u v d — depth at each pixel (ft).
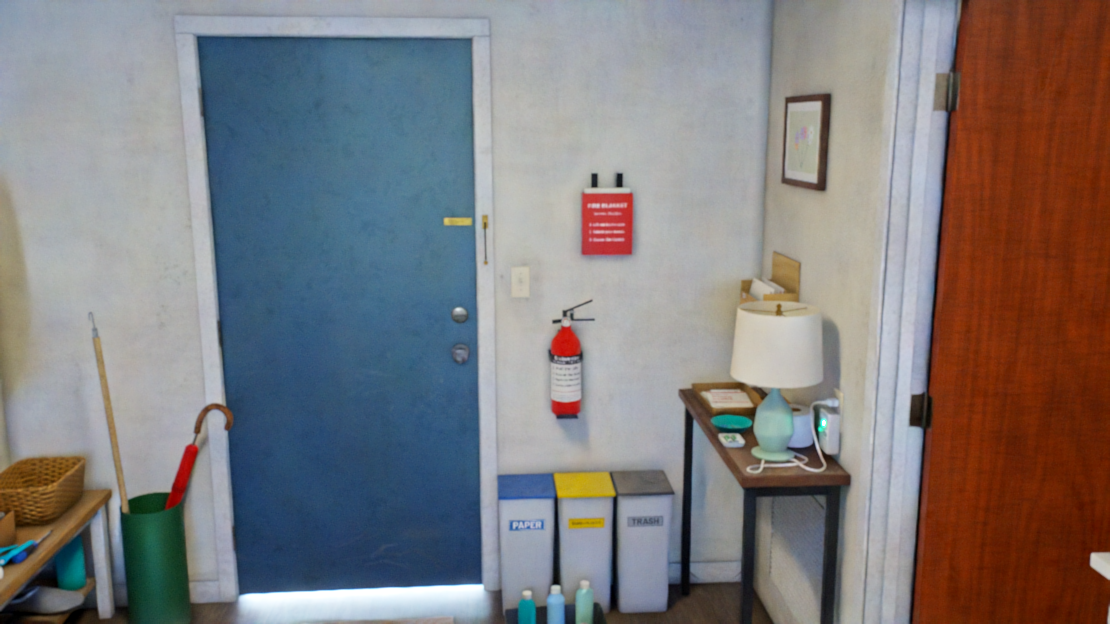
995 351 7.731
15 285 10.683
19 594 10.533
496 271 11.019
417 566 11.688
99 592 11.151
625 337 11.287
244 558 11.511
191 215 10.624
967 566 8.096
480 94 10.576
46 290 10.717
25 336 10.802
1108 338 7.774
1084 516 8.076
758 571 11.608
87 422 11.044
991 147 7.395
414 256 10.928
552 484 11.121
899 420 7.915
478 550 11.702
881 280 7.722
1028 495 8.004
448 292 11.039
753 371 8.558
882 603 8.259
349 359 11.116
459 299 11.064
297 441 11.268
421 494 11.507
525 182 10.841
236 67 10.389
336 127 10.584
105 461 11.150
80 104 10.351
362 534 11.556
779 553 10.709
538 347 11.237
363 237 10.845
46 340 10.826
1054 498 8.025
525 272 11.031
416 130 10.650
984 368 7.753
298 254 10.833
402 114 10.605
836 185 8.775
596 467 11.587
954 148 7.392
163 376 10.998
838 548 8.895
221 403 11.069
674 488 11.712
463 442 11.413
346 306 10.989
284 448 11.274
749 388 10.933
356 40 10.417
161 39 10.276
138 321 10.854
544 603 11.119
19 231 10.571
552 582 11.118
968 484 7.948
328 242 10.829
